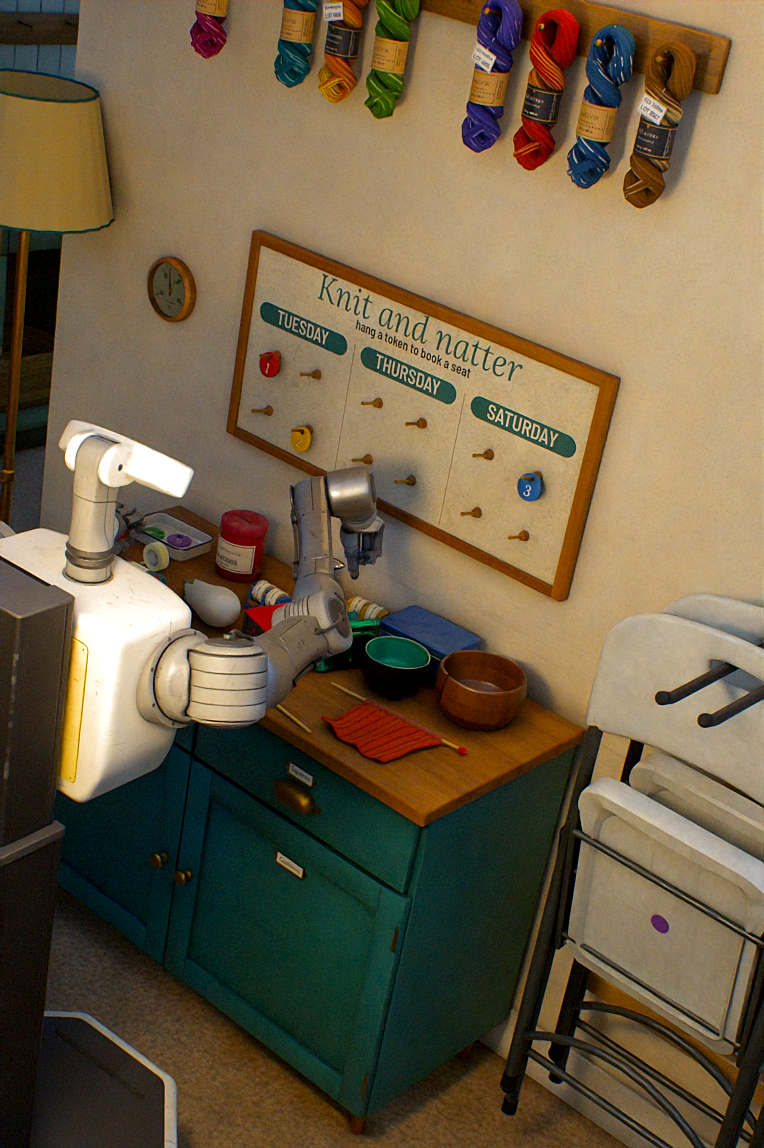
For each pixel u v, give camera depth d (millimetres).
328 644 2558
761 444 2686
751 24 2532
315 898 2971
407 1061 3068
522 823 3021
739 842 2710
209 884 3160
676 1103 3129
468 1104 3253
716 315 2684
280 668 2272
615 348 2822
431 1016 3066
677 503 2815
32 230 3299
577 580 2989
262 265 3285
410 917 2840
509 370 2954
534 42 2671
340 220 3152
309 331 3245
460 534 3117
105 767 2241
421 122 2975
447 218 2987
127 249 3557
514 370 2947
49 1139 2654
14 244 5248
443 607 3214
